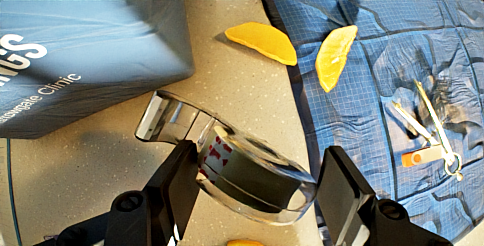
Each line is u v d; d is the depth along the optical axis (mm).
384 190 237
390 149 241
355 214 65
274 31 244
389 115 245
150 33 142
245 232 245
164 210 66
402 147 240
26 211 264
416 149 226
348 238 67
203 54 264
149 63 181
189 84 262
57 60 119
